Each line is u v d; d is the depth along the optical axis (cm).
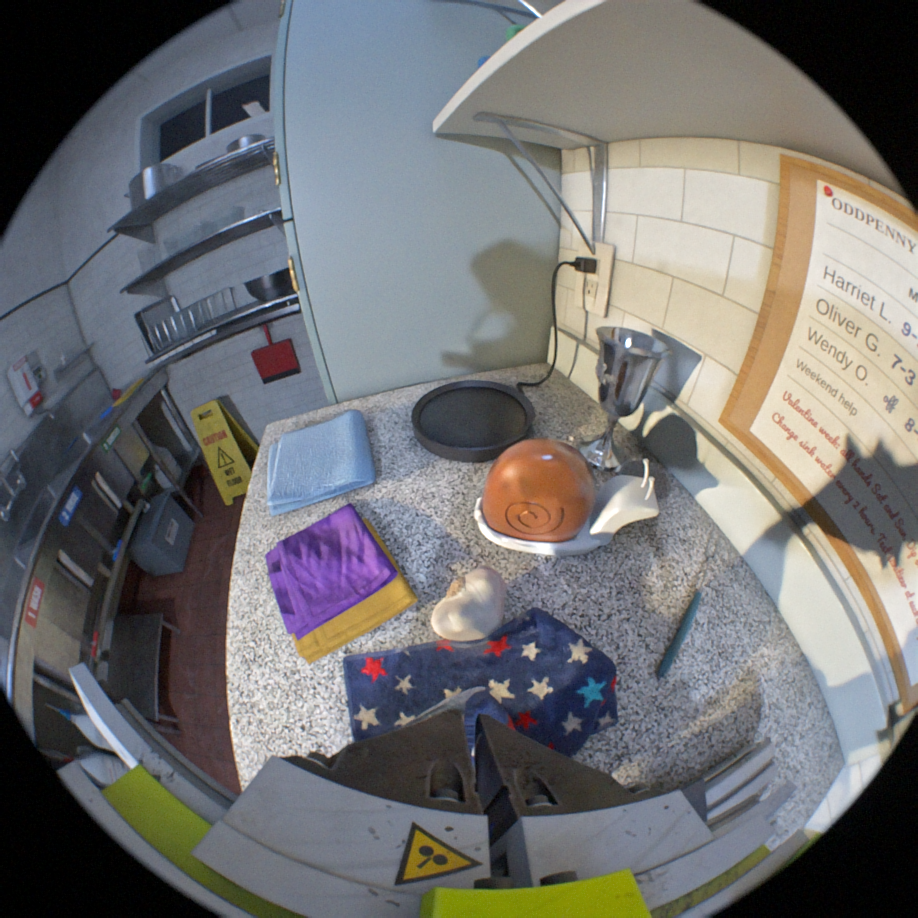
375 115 21.2
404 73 16.2
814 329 11.4
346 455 36.1
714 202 15.7
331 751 14.4
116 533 91.7
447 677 19.7
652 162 19.2
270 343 133.2
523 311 52.3
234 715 14.7
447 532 30.5
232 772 44.9
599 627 22.1
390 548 29.2
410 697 18.3
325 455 37.1
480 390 48.0
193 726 53.8
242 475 145.0
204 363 123.7
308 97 15.0
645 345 29.4
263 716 15.5
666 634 20.4
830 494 12.8
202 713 60.3
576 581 25.7
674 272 26.0
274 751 13.2
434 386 52.8
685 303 26.6
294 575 25.6
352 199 30.4
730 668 16.0
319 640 21.4
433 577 26.8
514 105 16.1
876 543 6.8
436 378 56.4
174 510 117.4
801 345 13.4
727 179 12.4
